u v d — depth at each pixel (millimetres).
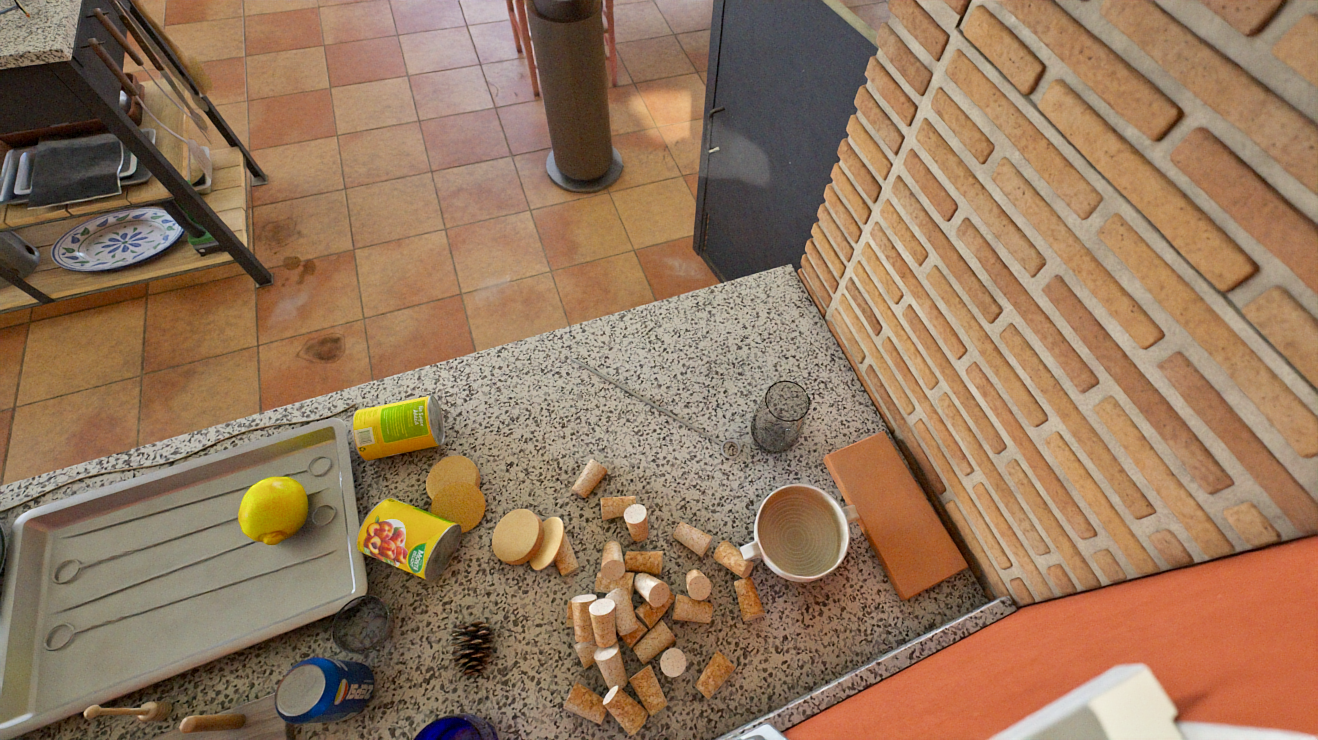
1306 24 366
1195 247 461
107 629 744
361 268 2151
